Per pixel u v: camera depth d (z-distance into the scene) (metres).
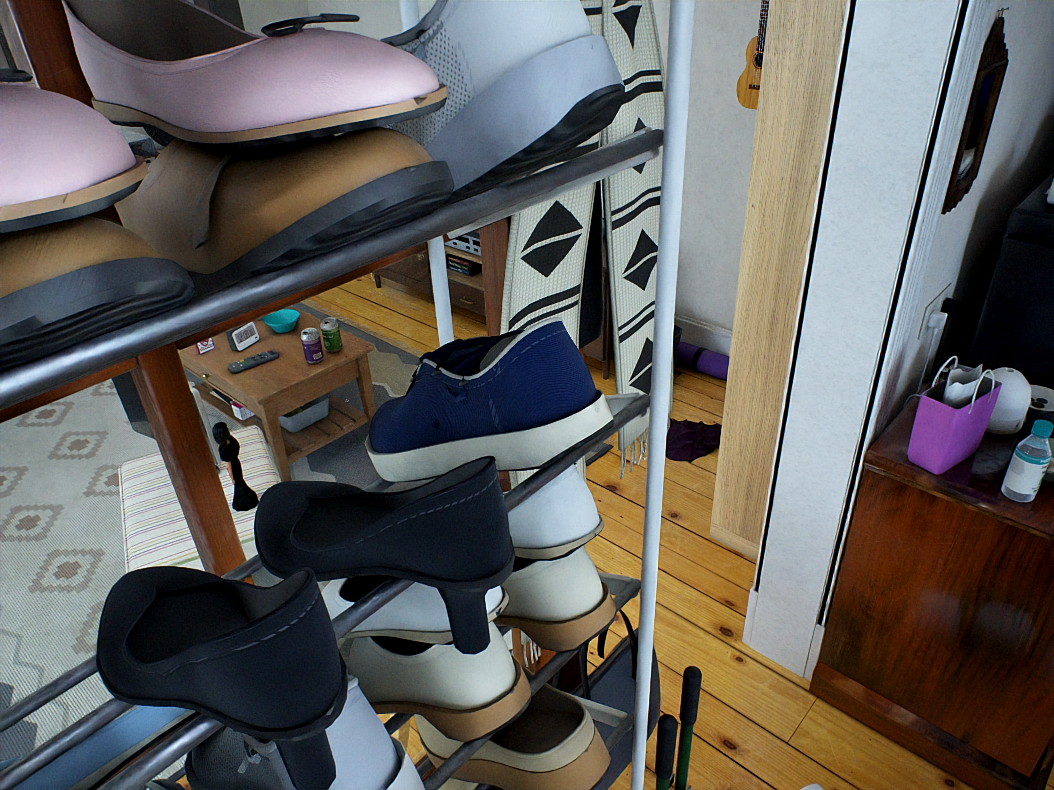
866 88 1.355
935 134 1.316
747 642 2.189
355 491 0.483
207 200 0.300
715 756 1.914
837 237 1.505
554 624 0.564
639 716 0.704
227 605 0.433
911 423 1.715
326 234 0.269
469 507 0.326
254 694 0.273
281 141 0.258
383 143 0.268
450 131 0.385
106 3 0.380
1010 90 1.639
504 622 0.615
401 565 0.361
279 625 0.267
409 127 0.411
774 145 1.844
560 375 0.441
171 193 0.338
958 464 1.586
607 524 2.651
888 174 1.391
